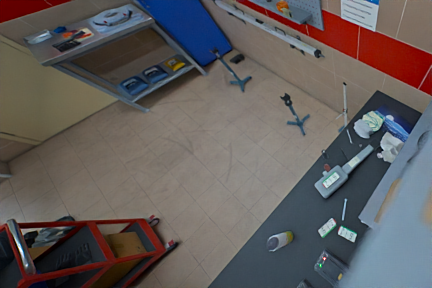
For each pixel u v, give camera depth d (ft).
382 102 4.490
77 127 7.344
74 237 4.029
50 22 5.800
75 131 7.247
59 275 3.096
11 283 2.812
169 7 6.991
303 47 5.138
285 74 8.331
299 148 6.973
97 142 7.006
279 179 6.345
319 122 7.605
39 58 5.190
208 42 8.721
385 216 0.603
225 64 7.454
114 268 4.160
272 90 8.508
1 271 2.886
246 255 2.847
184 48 8.156
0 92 5.750
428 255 0.548
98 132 7.236
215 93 8.371
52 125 6.954
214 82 8.733
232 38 9.015
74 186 6.143
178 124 7.474
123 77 7.826
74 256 3.851
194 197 6.004
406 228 0.585
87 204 5.856
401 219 0.599
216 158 6.723
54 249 3.911
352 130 4.060
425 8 2.708
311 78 6.964
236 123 7.532
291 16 4.075
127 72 7.844
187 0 7.304
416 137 3.069
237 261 2.806
